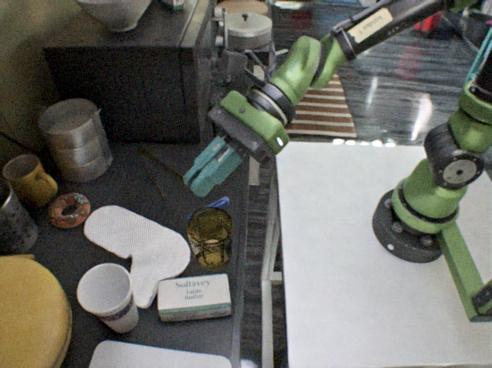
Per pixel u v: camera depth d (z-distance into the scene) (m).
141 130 0.859
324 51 0.431
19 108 0.776
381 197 0.723
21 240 0.643
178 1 0.825
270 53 1.270
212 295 0.571
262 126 0.417
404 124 2.335
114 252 0.666
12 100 0.749
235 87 1.086
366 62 2.959
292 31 3.382
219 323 0.576
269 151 0.430
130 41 0.713
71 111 0.795
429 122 2.361
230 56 0.374
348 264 0.663
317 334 0.569
